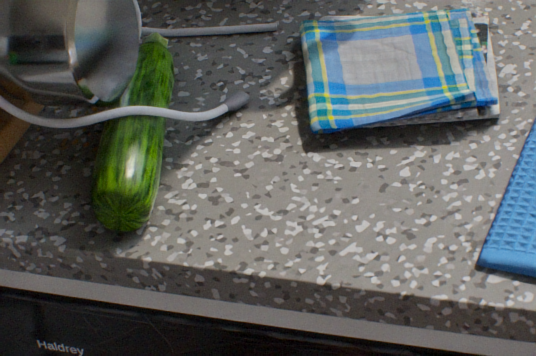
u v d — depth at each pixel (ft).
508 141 3.180
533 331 2.814
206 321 3.291
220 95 3.438
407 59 3.388
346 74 3.356
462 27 3.469
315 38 3.466
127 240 3.075
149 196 3.049
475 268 2.885
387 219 3.030
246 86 3.454
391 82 3.325
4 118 3.362
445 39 3.433
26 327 3.506
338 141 3.250
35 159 3.332
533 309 2.778
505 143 3.176
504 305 2.796
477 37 3.437
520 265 2.842
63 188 3.237
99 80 3.149
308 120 3.323
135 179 3.035
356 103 3.275
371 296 2.885
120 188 3.017
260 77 3.475
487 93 3.254
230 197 3.145
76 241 3.092
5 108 3.168
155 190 3.082
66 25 3.037
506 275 2.859
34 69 3.098
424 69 3.349
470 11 3.590
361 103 3.274
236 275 2.965
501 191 3.055
